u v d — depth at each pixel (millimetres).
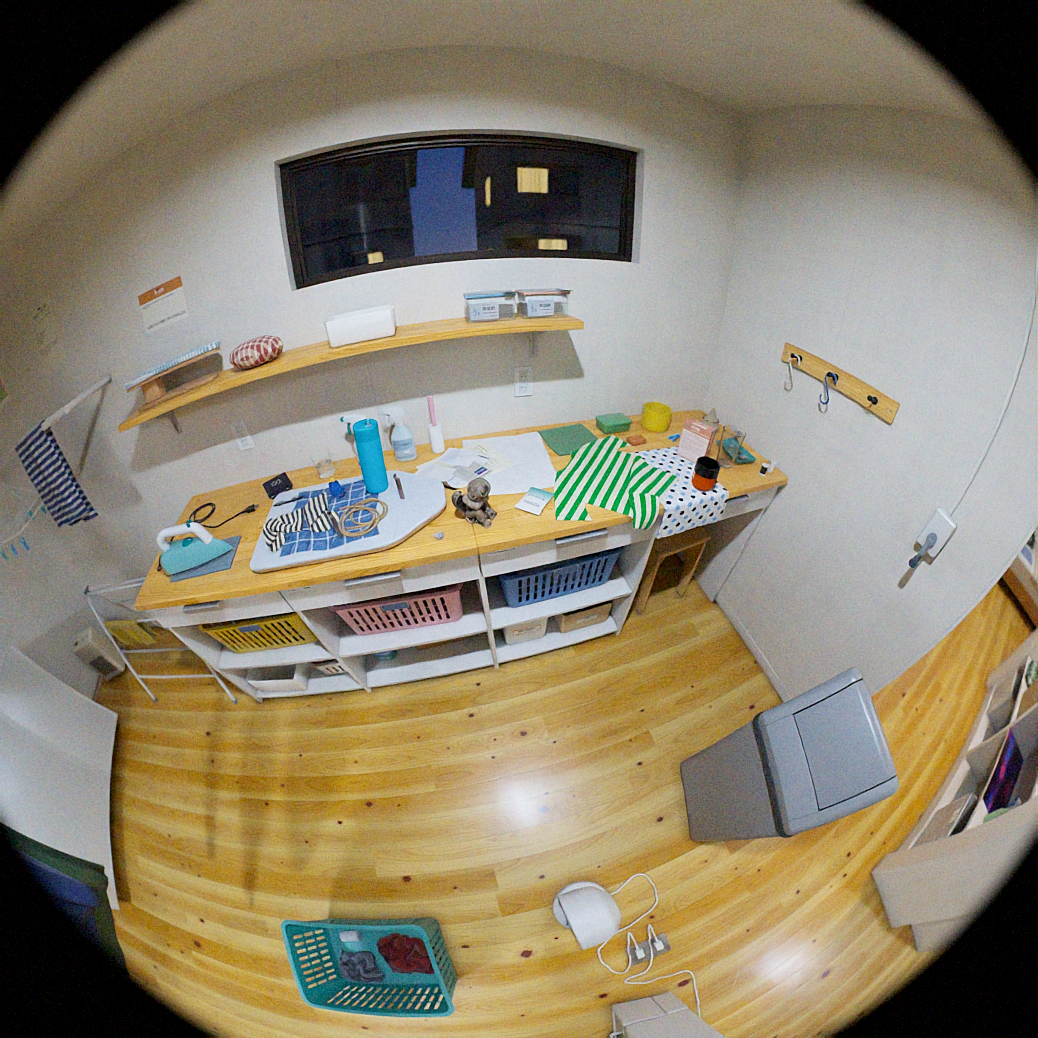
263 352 800
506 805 1033
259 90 343
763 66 302
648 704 1326
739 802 669
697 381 1467
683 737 1194
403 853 860
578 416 1435
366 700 1343
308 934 503
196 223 559
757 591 1409
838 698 549
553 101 628
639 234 1001
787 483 1167
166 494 1063
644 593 1598
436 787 1078
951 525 499
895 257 471
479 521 957
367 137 599
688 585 1807
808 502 1077
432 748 1202
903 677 1127
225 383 770
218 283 719
